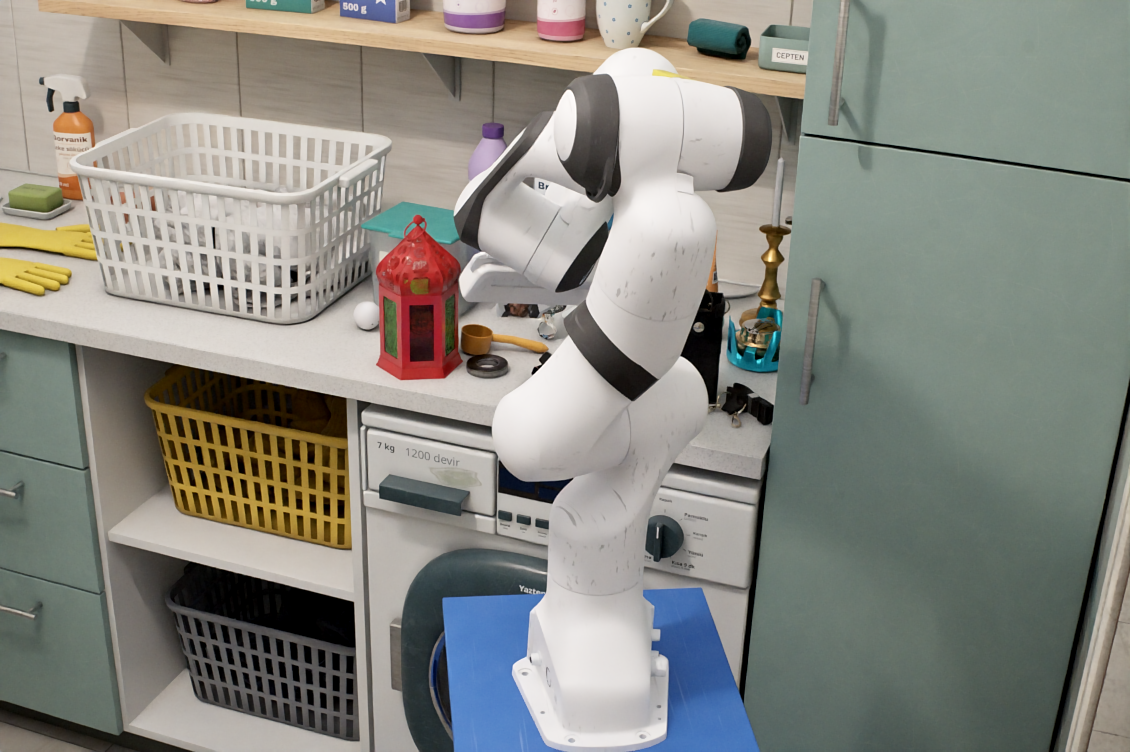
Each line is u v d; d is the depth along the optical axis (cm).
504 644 182.5
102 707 266.3
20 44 285.1
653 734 166.5
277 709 273.8
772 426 198.1
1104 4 162.8
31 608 258.8
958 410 188.1
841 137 179.3
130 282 237.2
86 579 254.4
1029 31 166.8
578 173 143.5
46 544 254.3
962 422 188.6
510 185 172.6
